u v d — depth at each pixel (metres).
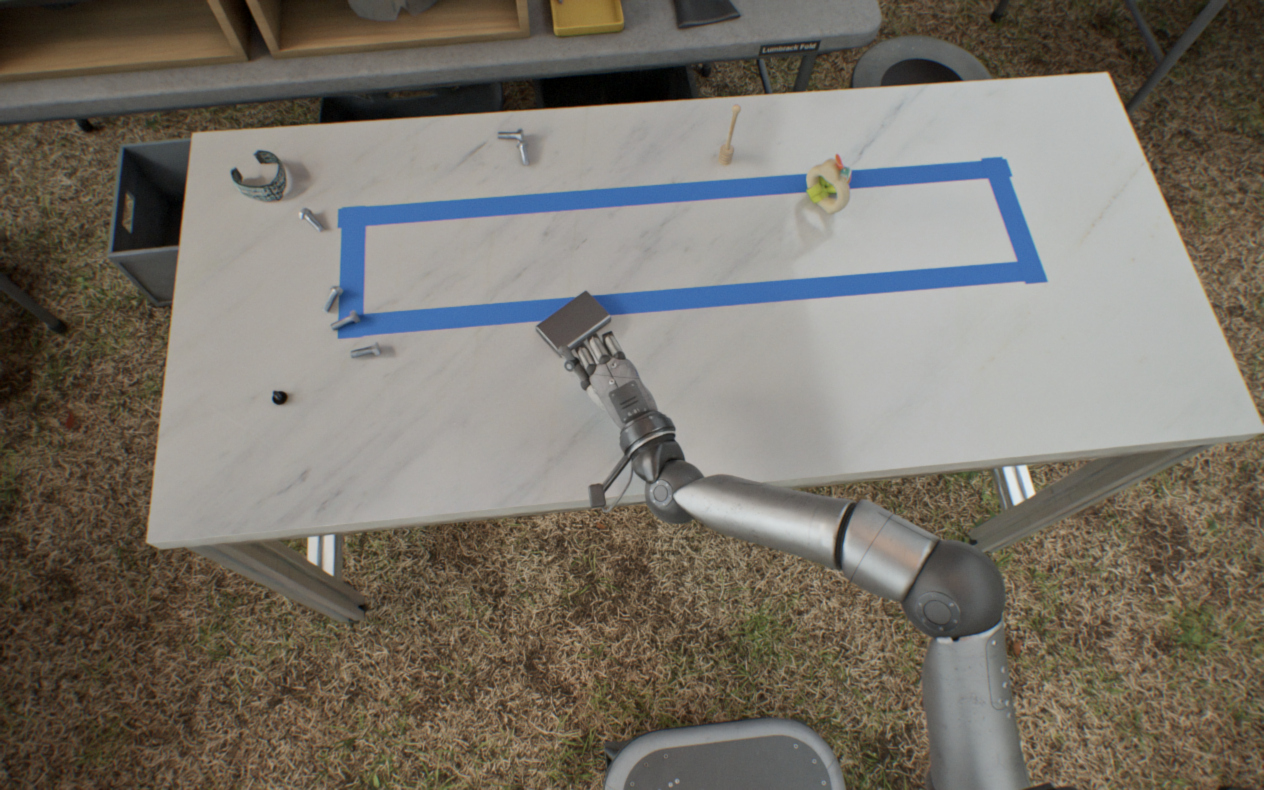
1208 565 1.741
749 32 1.284
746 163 1.179
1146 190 1.181
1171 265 1.133
